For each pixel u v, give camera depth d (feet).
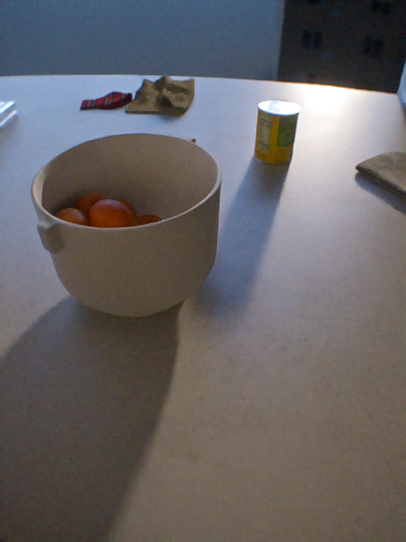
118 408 1.251
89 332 1.473
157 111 3.021
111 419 1.221
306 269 1.762
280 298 1.630
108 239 1.140
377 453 1.151
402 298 1.644
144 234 1.150
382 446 1.168
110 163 1.648
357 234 1.962
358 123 3.032
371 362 1.404
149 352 1.418
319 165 2.476
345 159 2.556
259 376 1.357
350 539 0.968
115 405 1.258
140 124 2.868
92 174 1.631
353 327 1.524
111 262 1.203
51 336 1.451
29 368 1.343
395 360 1.410
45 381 1.309
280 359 1.411
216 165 1.411
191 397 1.291
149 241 1.173
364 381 1.345
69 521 0.984
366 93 3.615
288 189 2.249
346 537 0.972
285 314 1.567
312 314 1.570
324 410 1.263
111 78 3.701
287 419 1.240
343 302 1.621
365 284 1.701
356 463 1.129
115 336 1.464
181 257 1.285
